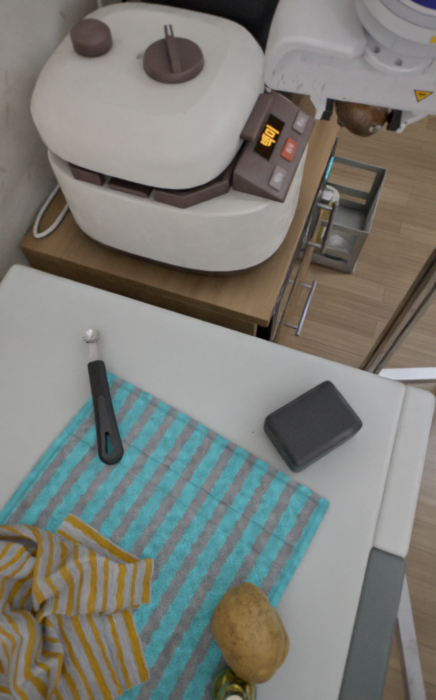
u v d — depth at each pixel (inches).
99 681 17.28
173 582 18.78
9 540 19.39
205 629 18.09
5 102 25.94
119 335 23.60
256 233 24.83
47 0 26.58
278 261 29.41
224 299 28.30
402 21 11.62
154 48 21.89
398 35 12.16
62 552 18.74
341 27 13.77
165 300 29.85
